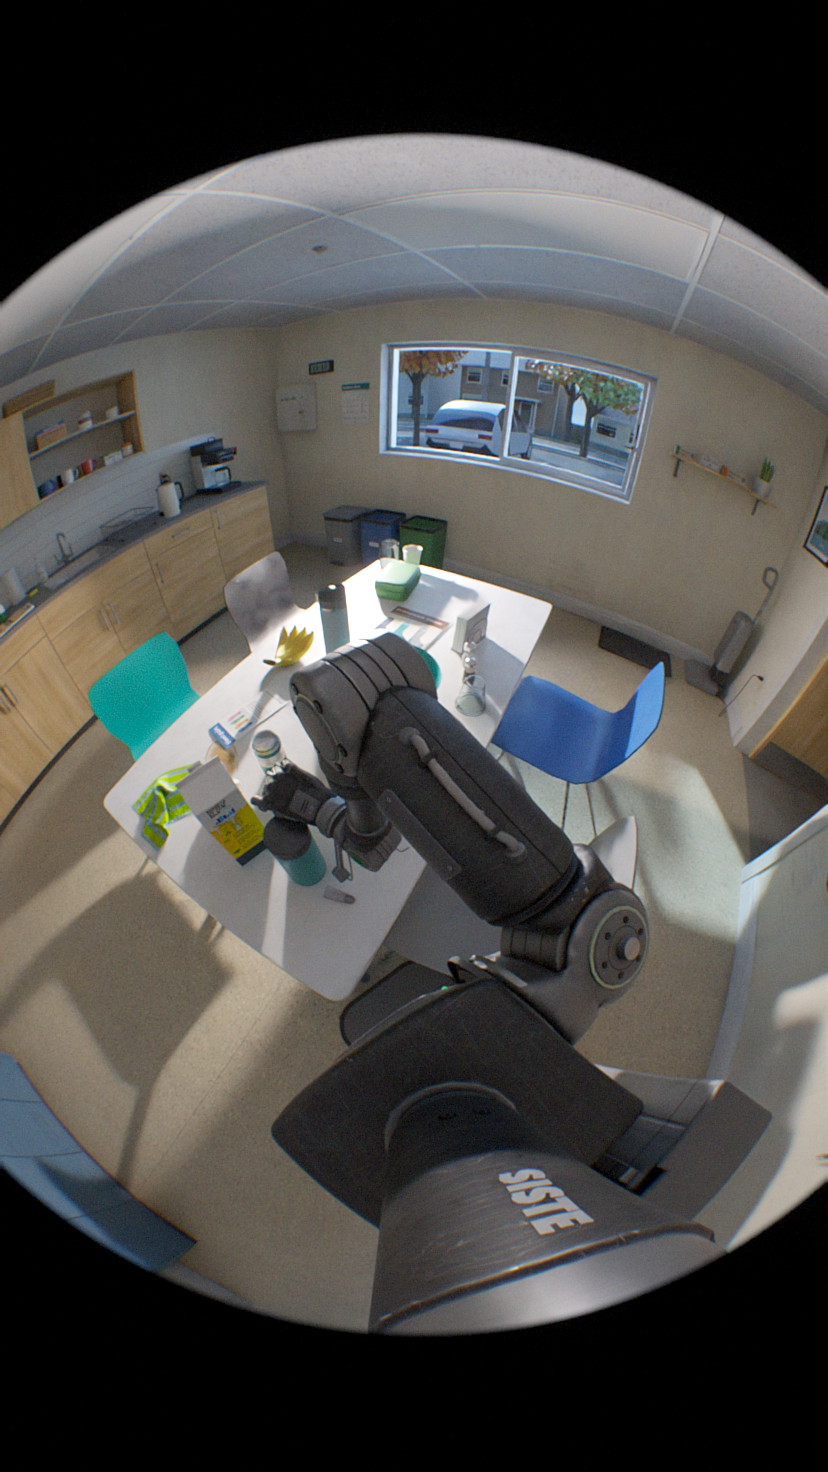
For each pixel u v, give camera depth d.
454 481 2.476
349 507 2.918
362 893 0.676
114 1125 0.491
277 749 0.767
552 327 1.272
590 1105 0.116
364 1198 0.079
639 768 1.818
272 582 1.588
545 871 0.209
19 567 1.205
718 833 1.551
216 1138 0.627
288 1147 0.098
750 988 0.897
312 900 0.659
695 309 0.499
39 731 1.407
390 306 1.454
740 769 1.835
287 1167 0.603
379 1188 0.085
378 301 1.370
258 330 1.631
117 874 1.275
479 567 2.938
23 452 0.704
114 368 0.953
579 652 2.450
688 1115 0.093
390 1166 0.066
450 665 1.117
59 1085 0.495
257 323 1.473
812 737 1.483
